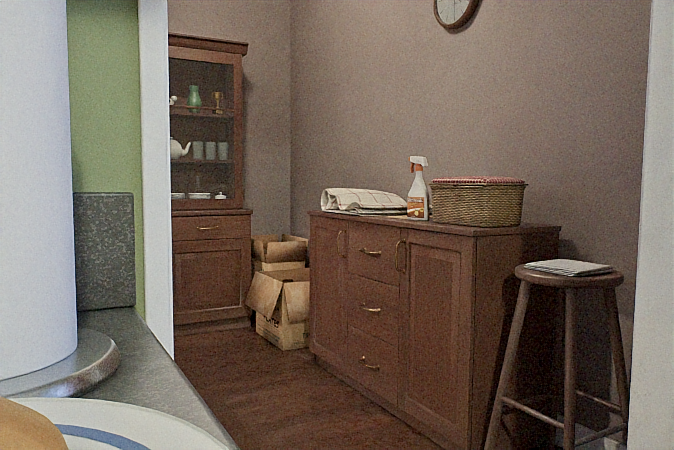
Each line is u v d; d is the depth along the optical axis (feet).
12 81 0.856
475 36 8.097
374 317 7.969
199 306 11.710
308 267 13.418
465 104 8.335
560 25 6.790
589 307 6.566
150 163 1.580
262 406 8.058
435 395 6.790
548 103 6.989
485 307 6.277
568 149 6.749
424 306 6.924
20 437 0.450
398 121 9.886
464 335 6.279
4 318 0.866
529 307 6.635
